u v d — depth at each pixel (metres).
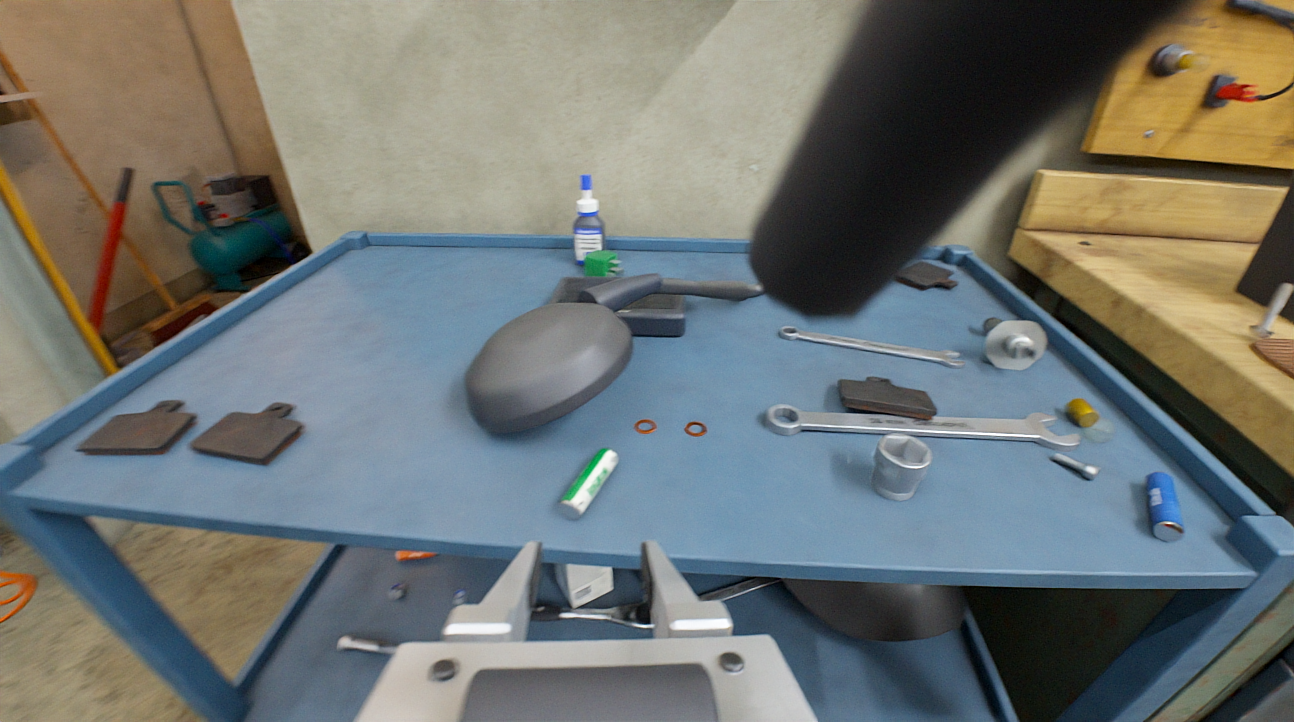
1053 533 0.274
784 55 0.561
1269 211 0.556
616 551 0.271
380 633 0.571
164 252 2.376
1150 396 0.490
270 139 2.679
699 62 0.573
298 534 0.288
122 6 2.079
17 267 1.000
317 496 0.304
